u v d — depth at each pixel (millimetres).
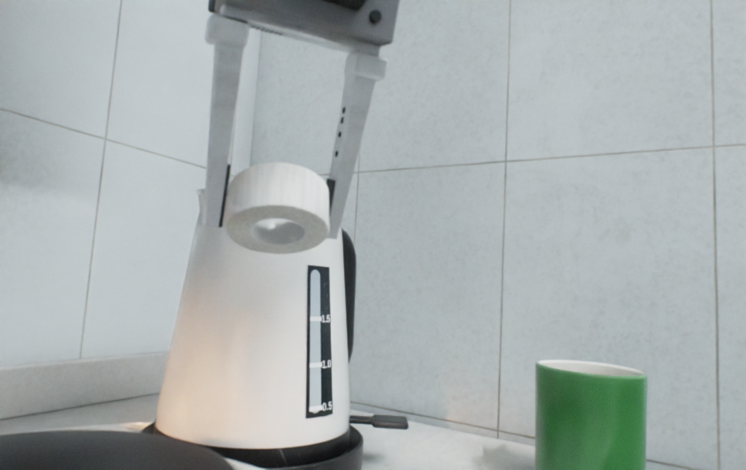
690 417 488
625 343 523
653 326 513
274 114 808
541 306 569
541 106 596
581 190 563
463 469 445
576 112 575
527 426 562
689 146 515
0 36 523
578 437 370
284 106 800
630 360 519
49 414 538
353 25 256
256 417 366
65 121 577
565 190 571
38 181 553
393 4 262
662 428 499
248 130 820
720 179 499
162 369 663
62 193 574
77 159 588
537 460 400
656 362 508
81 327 591
